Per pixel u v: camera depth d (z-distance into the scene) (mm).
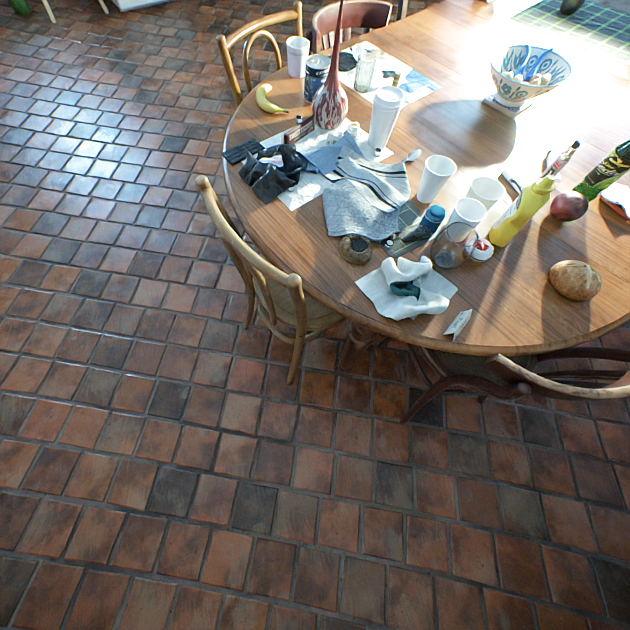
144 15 2972
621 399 1433
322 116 1004
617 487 1270
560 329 735
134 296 1599
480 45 1356
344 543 1148
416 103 1148
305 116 1089
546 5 1527
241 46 2797
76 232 1770
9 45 2617
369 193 877
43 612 1050
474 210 812
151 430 1303
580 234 875
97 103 2331
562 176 984
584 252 845
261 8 3142
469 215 829
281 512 1184
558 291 771
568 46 1357
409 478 1252
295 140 997
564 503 1235
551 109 1150
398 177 941
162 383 1395
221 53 1076
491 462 1290
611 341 1564
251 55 2741
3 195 1881
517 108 1123
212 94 2443
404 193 921
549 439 1341
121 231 1791
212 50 2748
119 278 1639
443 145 1040
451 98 1170
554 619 1084
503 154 1027
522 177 978
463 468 1276
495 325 734
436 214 804
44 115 2239
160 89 2456
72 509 1172
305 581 1095
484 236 861
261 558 1120
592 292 739
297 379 1424
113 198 1902
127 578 1087
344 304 747
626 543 1190
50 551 1117
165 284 1632
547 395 687
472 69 1267
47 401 1344
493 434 1340
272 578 1096
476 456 1299
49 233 1760
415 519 1188
